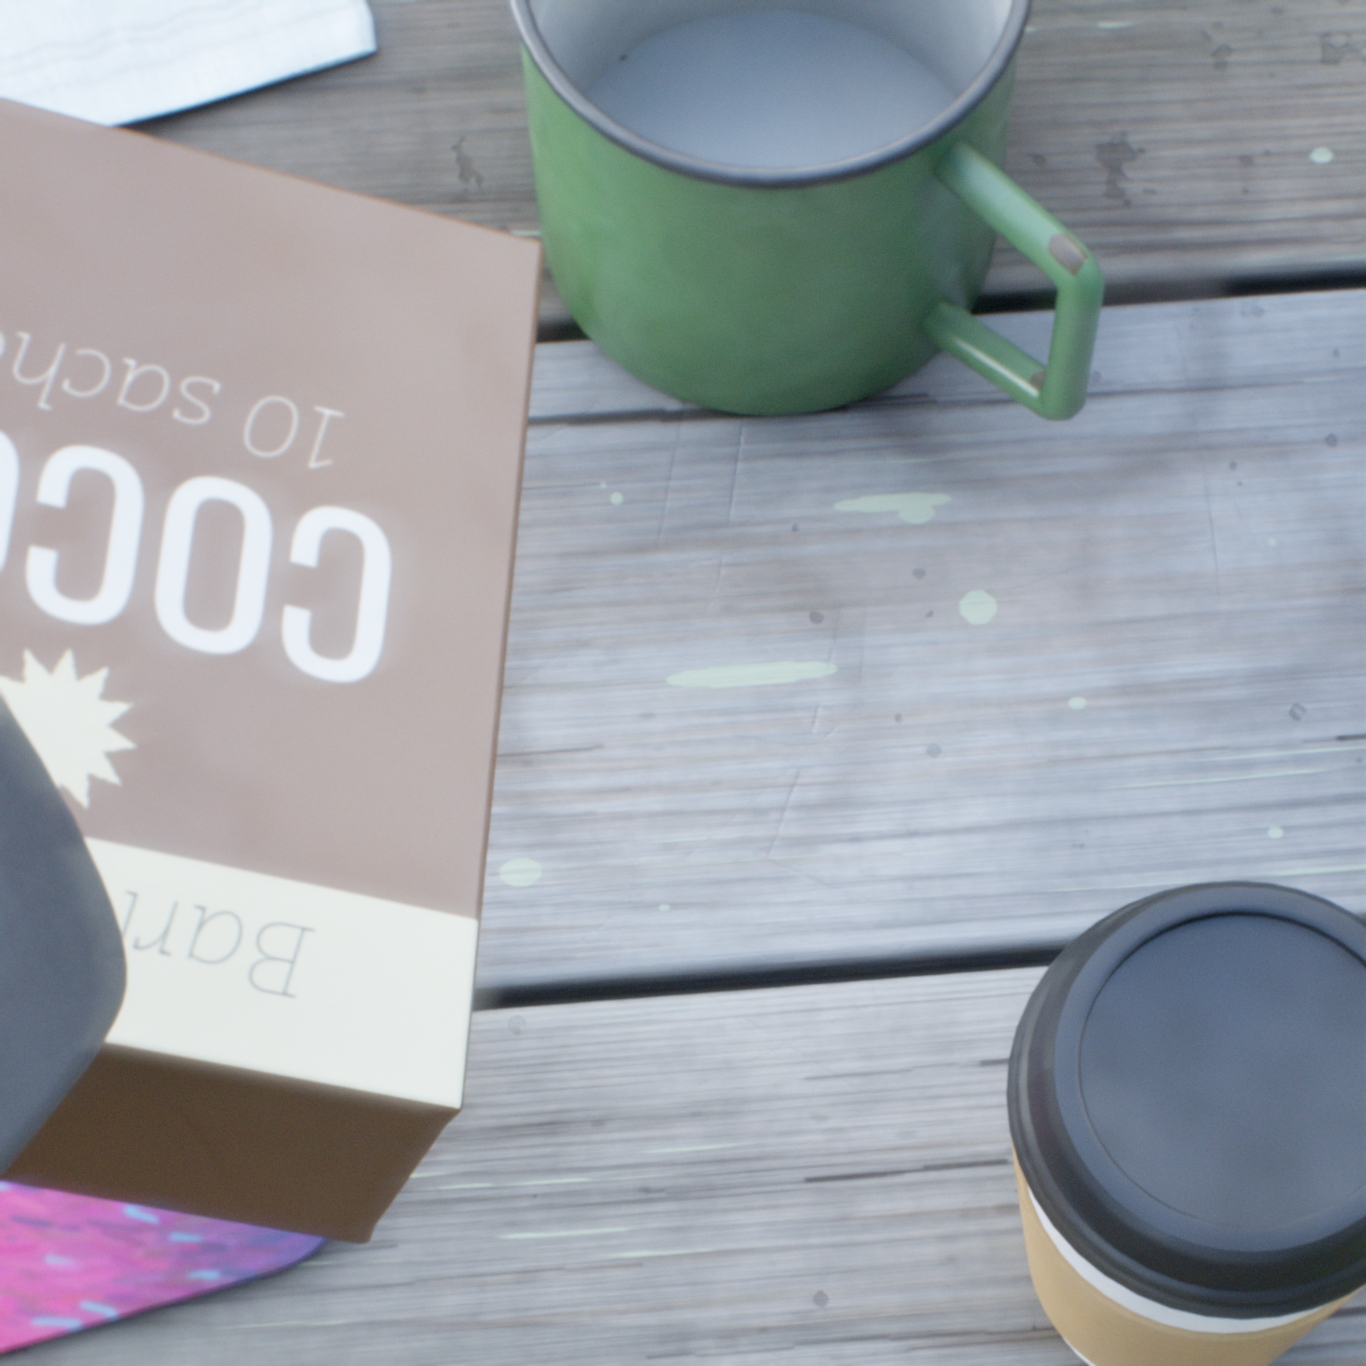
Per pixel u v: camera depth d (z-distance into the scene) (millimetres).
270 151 690
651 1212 625
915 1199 627
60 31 690
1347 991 528
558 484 669
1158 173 696
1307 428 679
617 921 642
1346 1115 522
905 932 643
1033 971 642
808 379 662
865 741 655
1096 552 669
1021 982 641
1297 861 651
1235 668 663
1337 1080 524
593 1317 618
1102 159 696
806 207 608
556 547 665
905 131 690
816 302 637
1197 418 679
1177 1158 520
